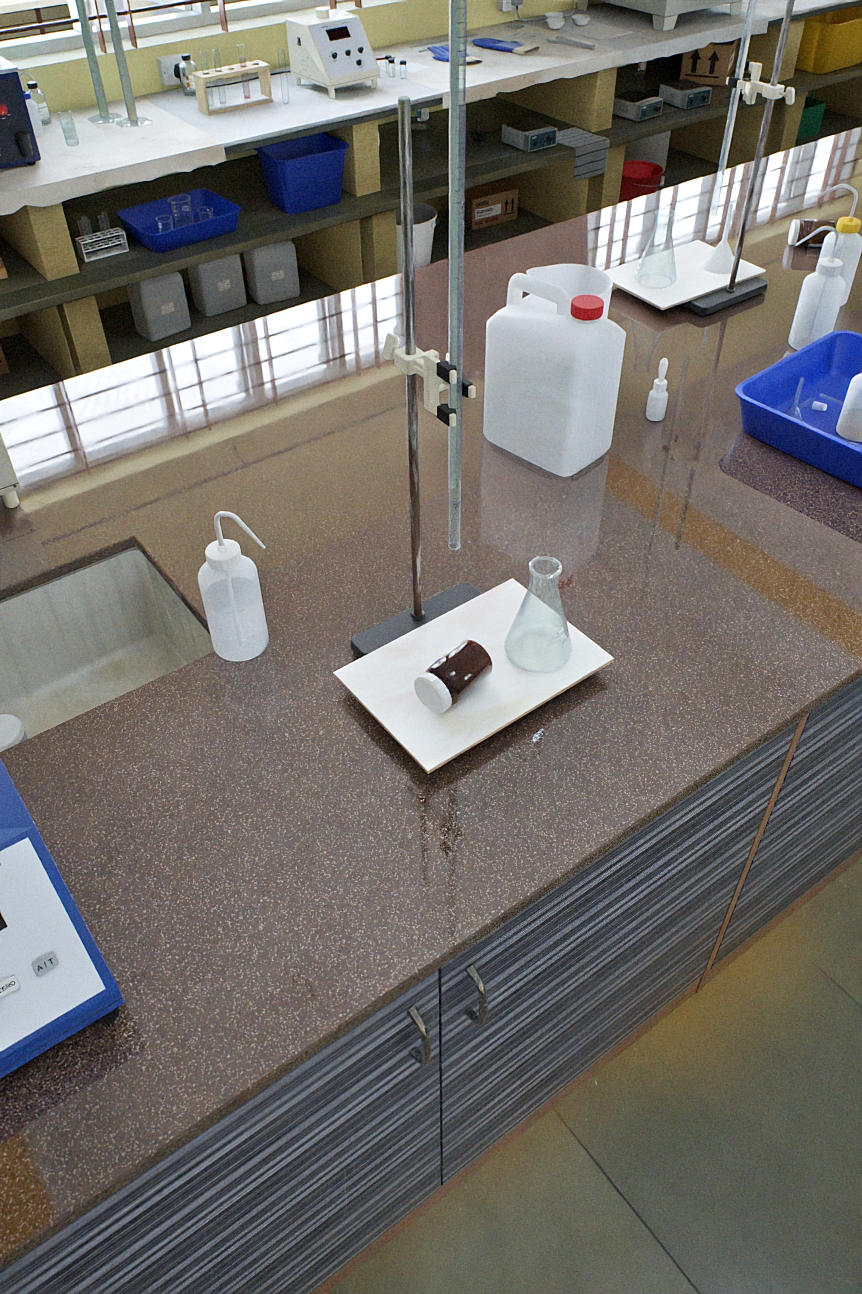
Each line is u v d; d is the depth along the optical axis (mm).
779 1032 1841
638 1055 1815
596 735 1202
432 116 4437
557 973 1333
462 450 1660
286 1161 1135
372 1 4108
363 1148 1266
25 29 3387
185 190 3814
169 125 3436
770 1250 1585
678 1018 1863
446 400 1779
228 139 3318
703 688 1256
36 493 1589
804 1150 1692
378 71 3678
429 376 1021
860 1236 1597
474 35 4279
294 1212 1248
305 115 3496
